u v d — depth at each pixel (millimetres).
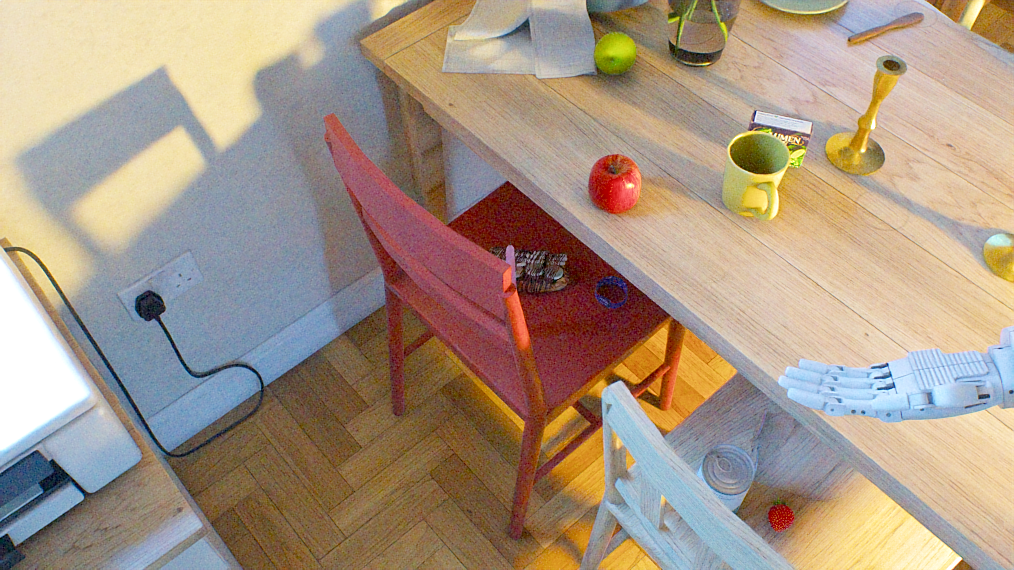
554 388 1425
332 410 1920
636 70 1433
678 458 920
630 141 1338
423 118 1578
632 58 1385
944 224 1235
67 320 1466
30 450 908
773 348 1119
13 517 949
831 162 1305
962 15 1653
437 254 1124
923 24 1496
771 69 1431
